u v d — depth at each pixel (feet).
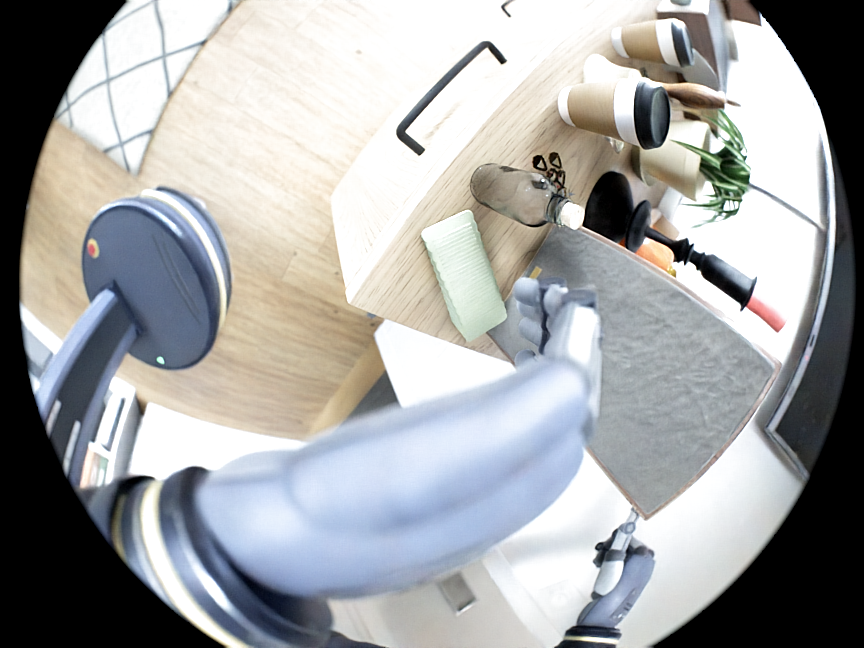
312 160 2.039
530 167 0.727
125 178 0.965
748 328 0.664
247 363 2.717
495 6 1.690
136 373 1.736
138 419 1.803
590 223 0.935
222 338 2.388
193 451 2.108
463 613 2.138
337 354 3.321
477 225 0.757
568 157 0.769
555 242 0.826
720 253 0.932
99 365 0.512
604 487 0.975
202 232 1.398
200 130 1.310
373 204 0.905
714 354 0.333
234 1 0.683
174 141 1.191
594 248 0.700
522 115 0.619
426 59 1.906
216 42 0.892
